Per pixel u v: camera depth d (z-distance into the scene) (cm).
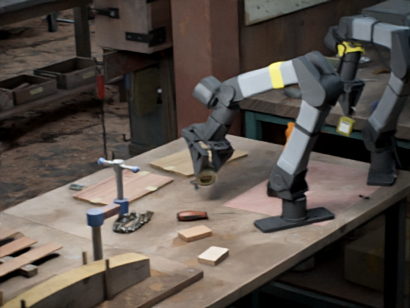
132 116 473.9
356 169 312.5
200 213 281.0
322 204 288.3
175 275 246.7
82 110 664.1
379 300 368.7
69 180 550.1
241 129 383.4
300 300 380.1
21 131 630.5
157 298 237.5
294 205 273.4
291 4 389.9
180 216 280.5
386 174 304.6
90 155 585.6
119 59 427.0
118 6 402.1
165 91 447.9
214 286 244.7
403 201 306.5
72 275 231.2
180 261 258.2
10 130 634.4
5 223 284.9
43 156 587.3
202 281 247.4
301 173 275.1
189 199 295.9
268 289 388.1
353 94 312.1
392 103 294.1
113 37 408.1
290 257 258.4
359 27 299.2
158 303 237.8
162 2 399.6
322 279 386.5
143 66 438.5
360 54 308.2
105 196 297.7
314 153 327.4
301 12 399.7
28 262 255.1
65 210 292.0
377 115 300.5
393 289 313.9
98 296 234.5
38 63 784.9
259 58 384.4
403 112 342.3
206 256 256.6
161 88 448.8
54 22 874.7
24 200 526.0
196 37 358.9
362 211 282.7
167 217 284.4
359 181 303.3
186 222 280.7
